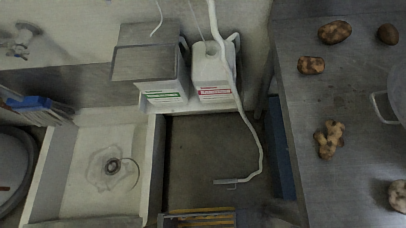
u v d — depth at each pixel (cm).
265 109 153.9
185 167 141.3
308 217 48.8
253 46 89.4
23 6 66.2
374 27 70.9
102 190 133.7
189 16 73.2
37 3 65.5
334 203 50.7
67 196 133.2
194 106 92.3
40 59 89.8
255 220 127.3
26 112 112.9
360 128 57.6
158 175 129.5
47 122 122.4
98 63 94.1
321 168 54.0
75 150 144.7
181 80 80.9
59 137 133.8
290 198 100.9
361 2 68.9
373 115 58.9
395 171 52.9
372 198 50.8
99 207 129.8
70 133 143.0
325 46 68.7
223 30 80.1
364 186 51.9
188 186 136.5
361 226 48.6
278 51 68.8
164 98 85.3
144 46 69.2
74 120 140.8
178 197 134.2
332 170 53.7
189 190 135.6
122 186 134.1
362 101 60.7
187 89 91.7
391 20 71.8
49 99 111.7
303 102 61.3
